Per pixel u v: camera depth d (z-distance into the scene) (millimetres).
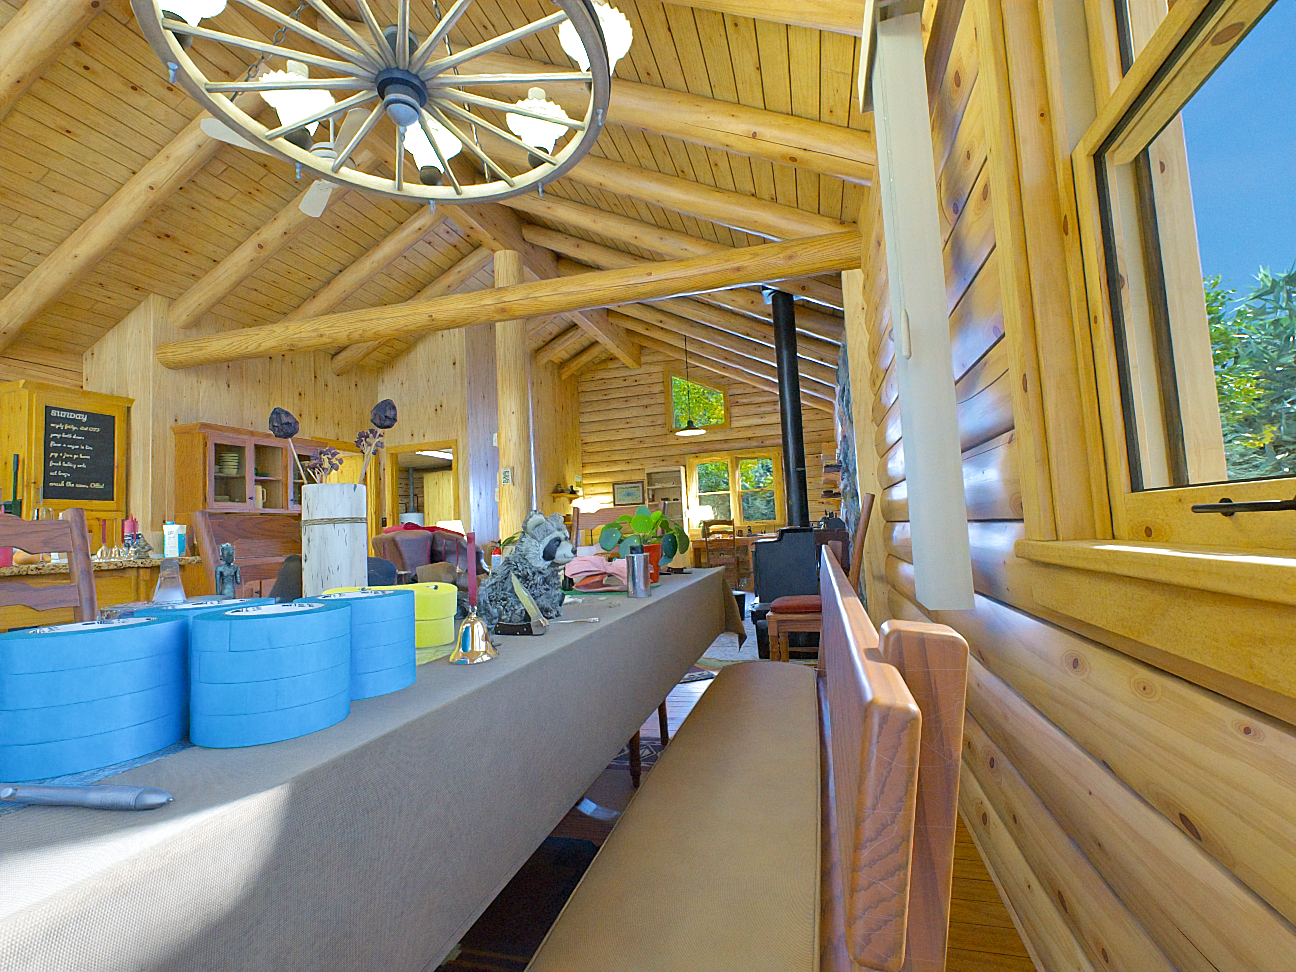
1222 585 478
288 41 3308
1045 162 910
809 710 1324
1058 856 1007
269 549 5609
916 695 298
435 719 512
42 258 4114
